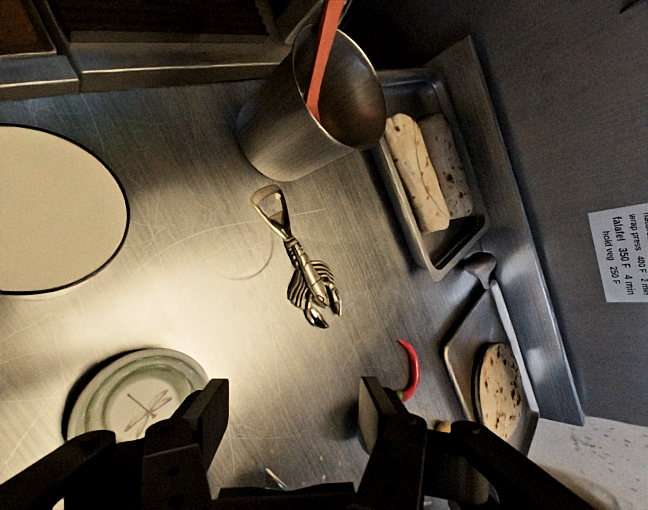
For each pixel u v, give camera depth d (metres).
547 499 0.069
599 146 0.532
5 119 0.222
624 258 0.574
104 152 0.260
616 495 0.795
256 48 0.486
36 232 0.156
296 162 0.320
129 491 0.085
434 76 0.578
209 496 0.061
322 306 0.380
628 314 0.609
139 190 0.274
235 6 0.447
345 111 0.353
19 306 0.216
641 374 0.638
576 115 0.534
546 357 0.709
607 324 0.640
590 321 0.659
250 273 0.333
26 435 0.211
